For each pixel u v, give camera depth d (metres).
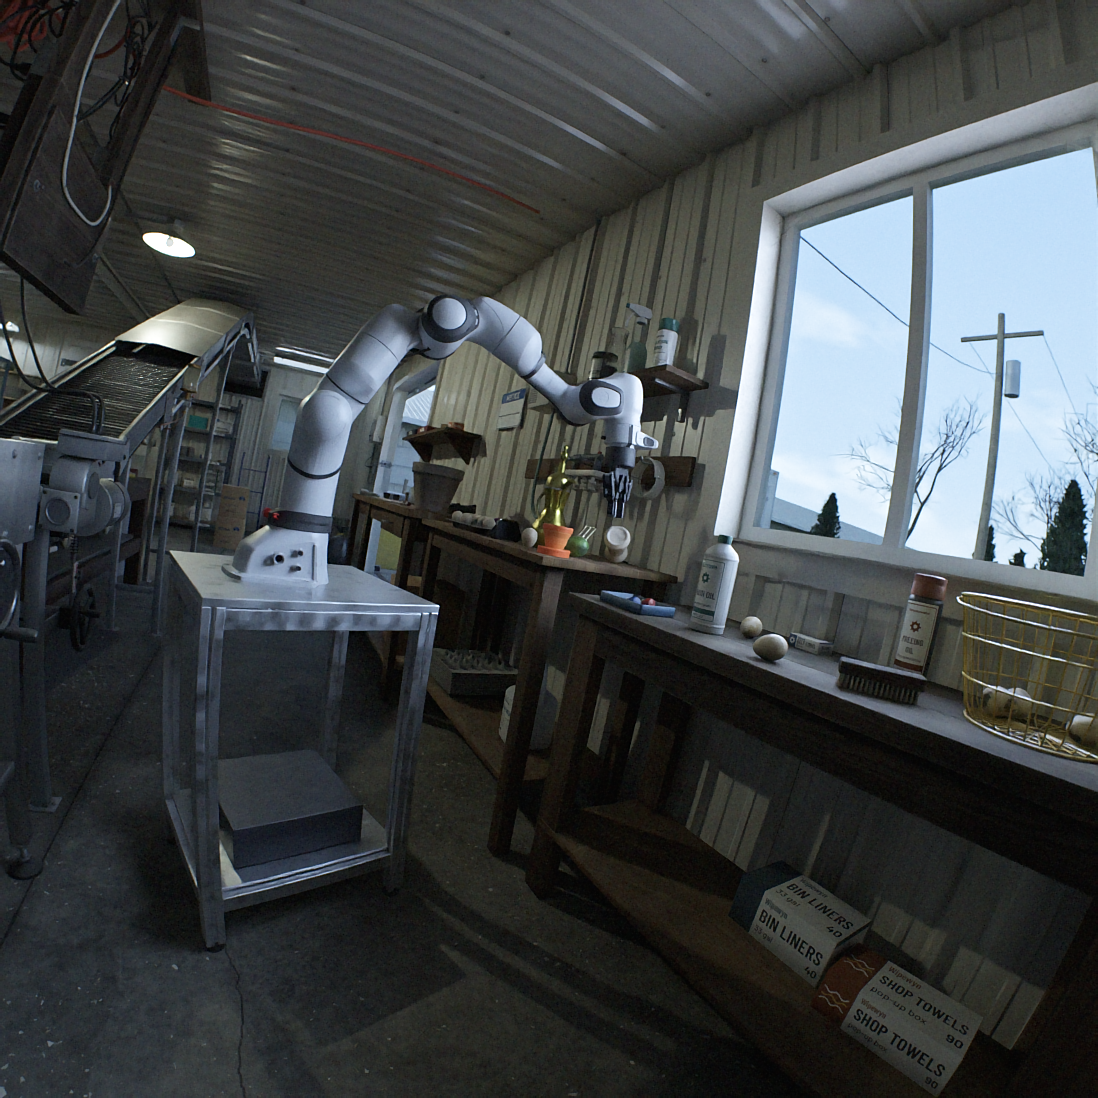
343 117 1.589
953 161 0.932
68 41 0.625
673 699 1.356
